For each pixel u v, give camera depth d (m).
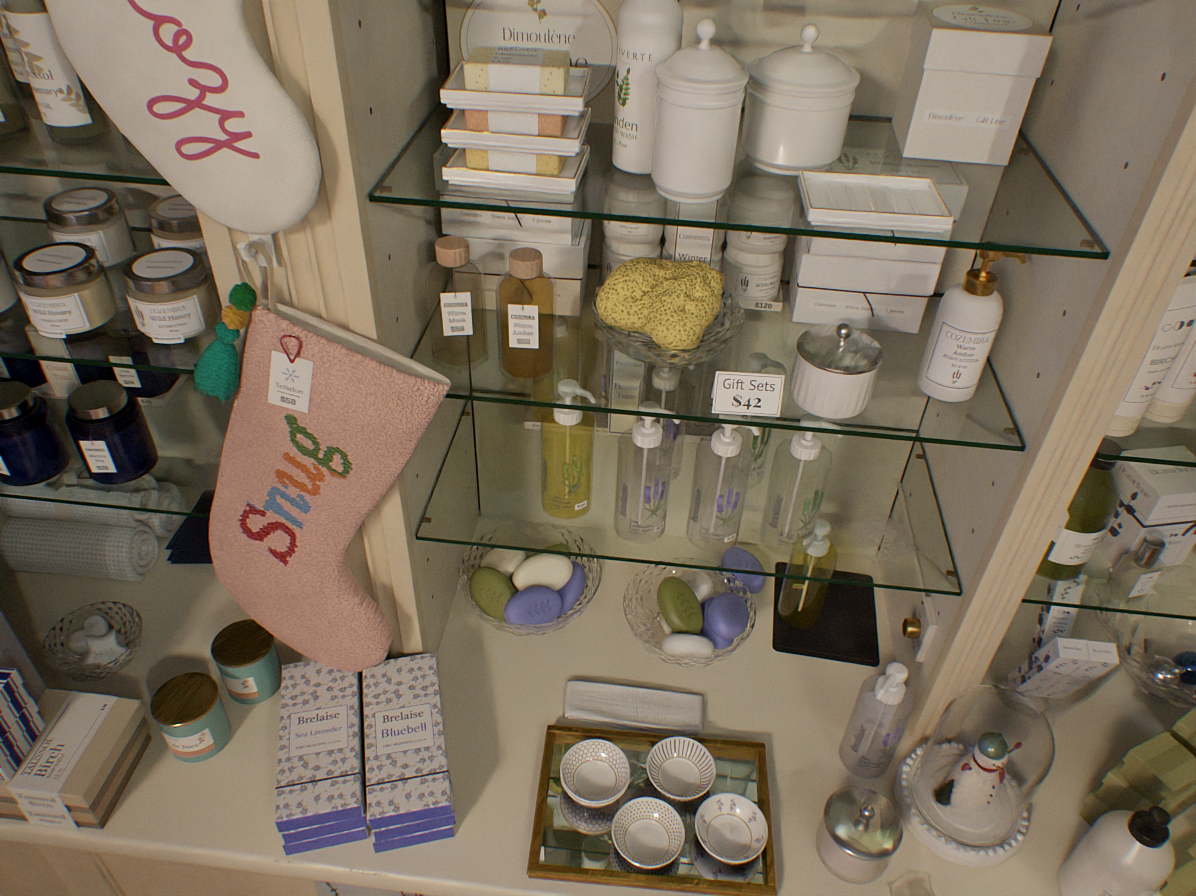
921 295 1.037
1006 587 1.007
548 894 1.025
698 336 0.966
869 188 0.830
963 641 1.065
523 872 1.043
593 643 1.303
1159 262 0.746
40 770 1.026
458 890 1.037
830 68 0.827
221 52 0.692
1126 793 1.046
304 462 0.945
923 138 0.910
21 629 1.289
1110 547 1.088
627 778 1.089
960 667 1.099
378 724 1.099
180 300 0.968
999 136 0.898
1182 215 0.720
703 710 1.210
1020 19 0.879
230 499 1.004
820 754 1.175
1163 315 0.776
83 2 0.684
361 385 0.866
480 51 0.799
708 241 1.049
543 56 0.794
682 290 0.939
